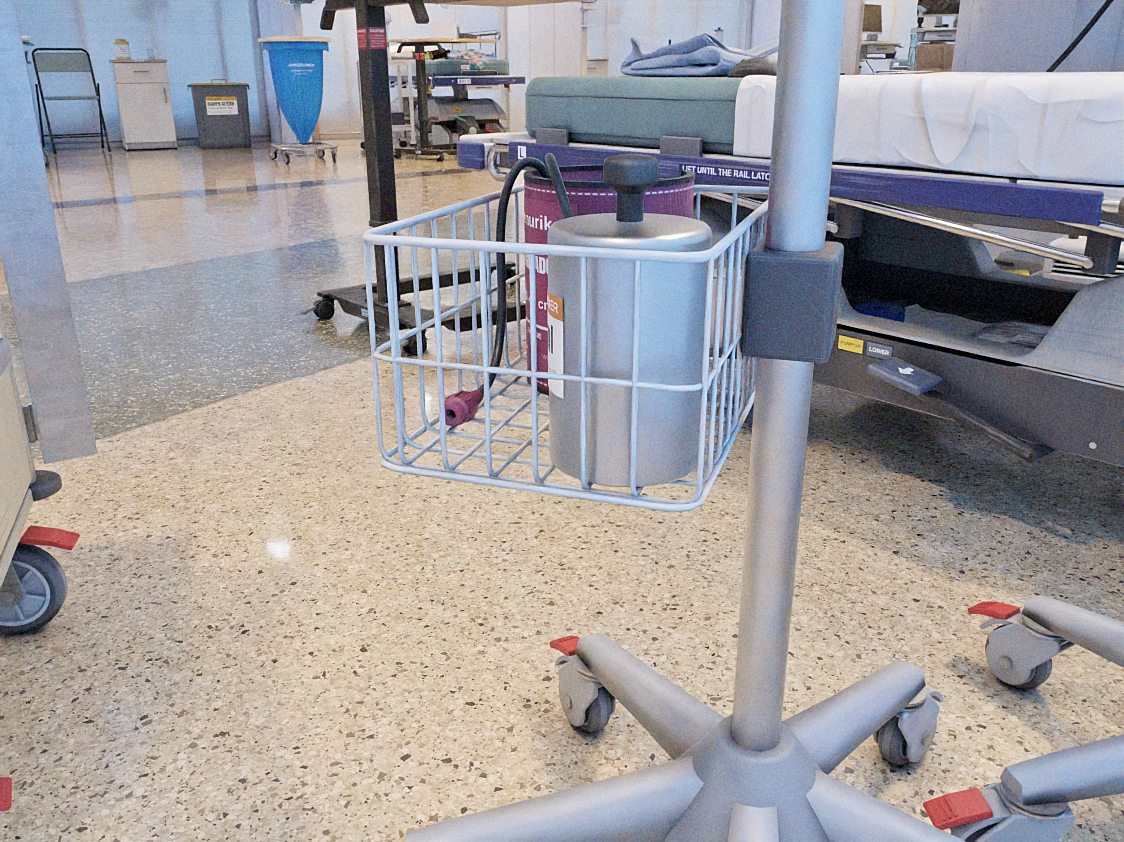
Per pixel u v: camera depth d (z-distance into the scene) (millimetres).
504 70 8054
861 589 1325
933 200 1361
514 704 1091
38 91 8105
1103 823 915
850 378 1635
